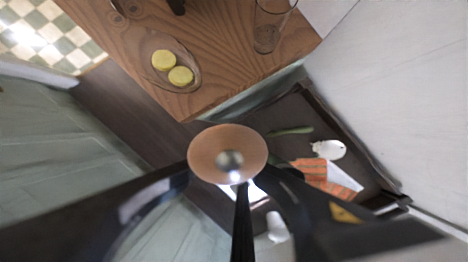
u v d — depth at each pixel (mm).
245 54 222
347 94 270
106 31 216
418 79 166
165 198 53
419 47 145
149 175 51
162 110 1126
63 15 1015
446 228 332
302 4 201
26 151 627
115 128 1148
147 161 1195
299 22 215
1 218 453
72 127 881
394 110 220
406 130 230
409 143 245
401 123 227
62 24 1024
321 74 284
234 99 295
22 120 703
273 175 62
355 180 374
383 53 174
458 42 124
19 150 611
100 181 770
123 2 210
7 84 775
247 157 55
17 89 796
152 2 210
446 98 159
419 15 129
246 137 58
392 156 305
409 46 150
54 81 982
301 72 330
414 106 192
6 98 717
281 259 1005
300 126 324
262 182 67
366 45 181
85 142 873
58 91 1045
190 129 1151
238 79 228
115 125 1144
